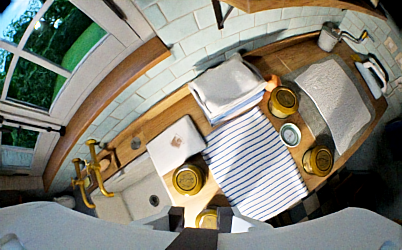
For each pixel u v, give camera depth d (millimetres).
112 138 630
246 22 315
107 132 565
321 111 414
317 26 325
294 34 399
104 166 646
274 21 317
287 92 397
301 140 447
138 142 635
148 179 972
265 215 463
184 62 425
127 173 699
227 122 534
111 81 376
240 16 285
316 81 420
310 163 368
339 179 1011
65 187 756
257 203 478
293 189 442
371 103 295
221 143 533
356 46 259
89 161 682
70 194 836
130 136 662
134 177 839
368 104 306
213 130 548
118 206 936
